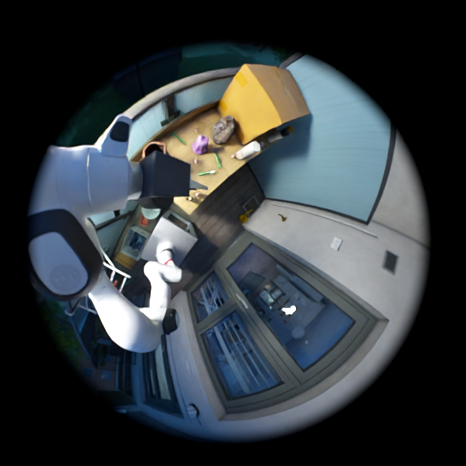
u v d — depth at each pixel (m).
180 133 0.346
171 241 0.793
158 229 0.697
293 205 1.328
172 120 0.271
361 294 0.331
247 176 1.494
